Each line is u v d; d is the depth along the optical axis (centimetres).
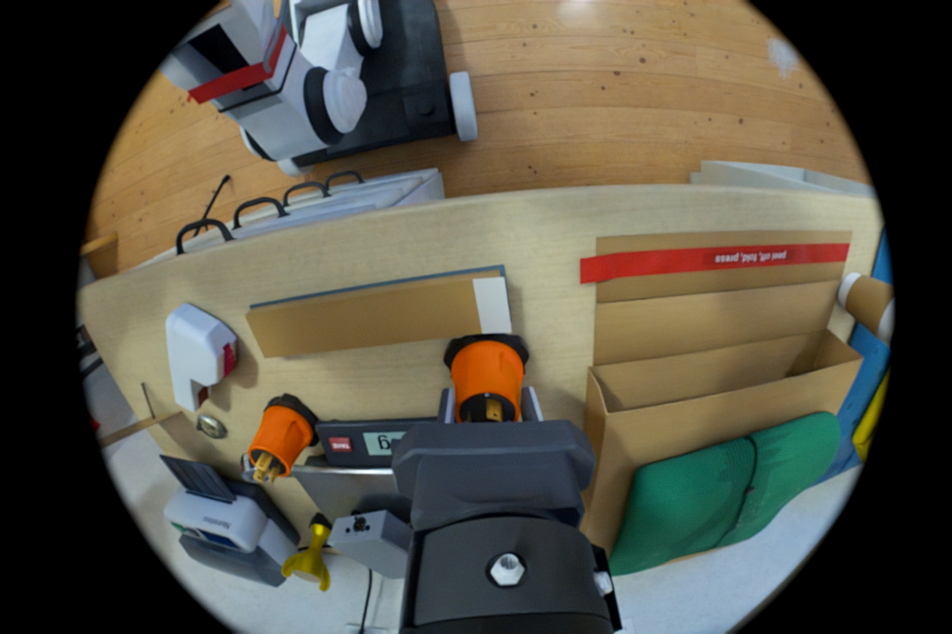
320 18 56.6
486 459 17.9
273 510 45.4
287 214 47.7
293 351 30.1
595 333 31.1
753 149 97.9
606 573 11.7
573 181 107.4
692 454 27.8
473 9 82.0
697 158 101.5
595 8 80.5
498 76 92.4
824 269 27.5
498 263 28.3
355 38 60.1
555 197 25.8
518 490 15.9
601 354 32.1
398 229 27.0
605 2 79.2
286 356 32.8
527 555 10.9
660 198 25.5
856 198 23.9
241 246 27.3
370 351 32.3
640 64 88.3
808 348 32.4
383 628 42.4
